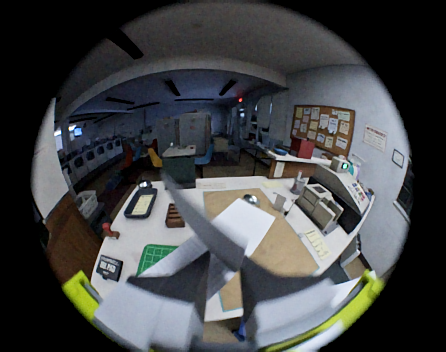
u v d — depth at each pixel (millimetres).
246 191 585
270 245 312
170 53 1073
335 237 294
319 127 1491
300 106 1805
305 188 448
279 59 1172
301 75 1359
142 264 217
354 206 281
